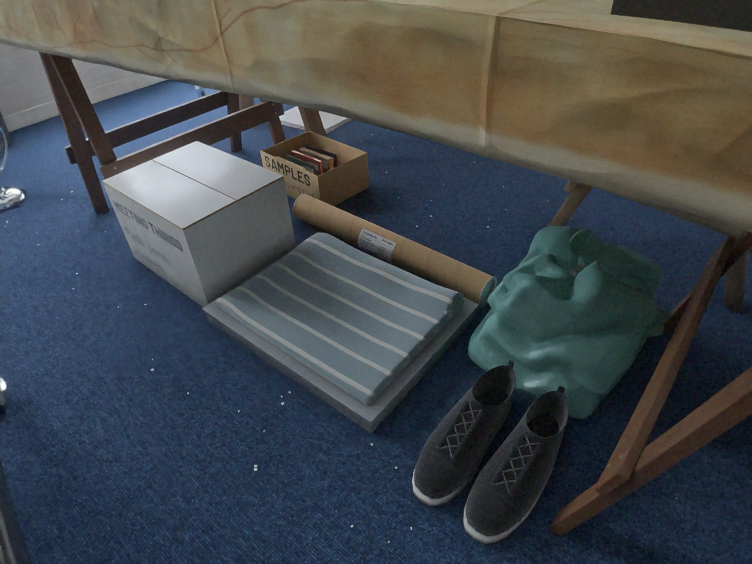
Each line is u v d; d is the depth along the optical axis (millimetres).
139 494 842
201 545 772
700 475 829
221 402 995
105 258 1407
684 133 289
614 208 1521
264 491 843
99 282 1319
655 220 1462
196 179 1218
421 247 1256
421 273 1238
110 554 761
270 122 1679
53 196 1724
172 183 1207
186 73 634
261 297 1155
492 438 893
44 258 1420
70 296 1277
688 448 502
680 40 269
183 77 645
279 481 857
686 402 950
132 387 1031
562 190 1617
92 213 1614
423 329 1053
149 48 662
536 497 777
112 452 909
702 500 794
